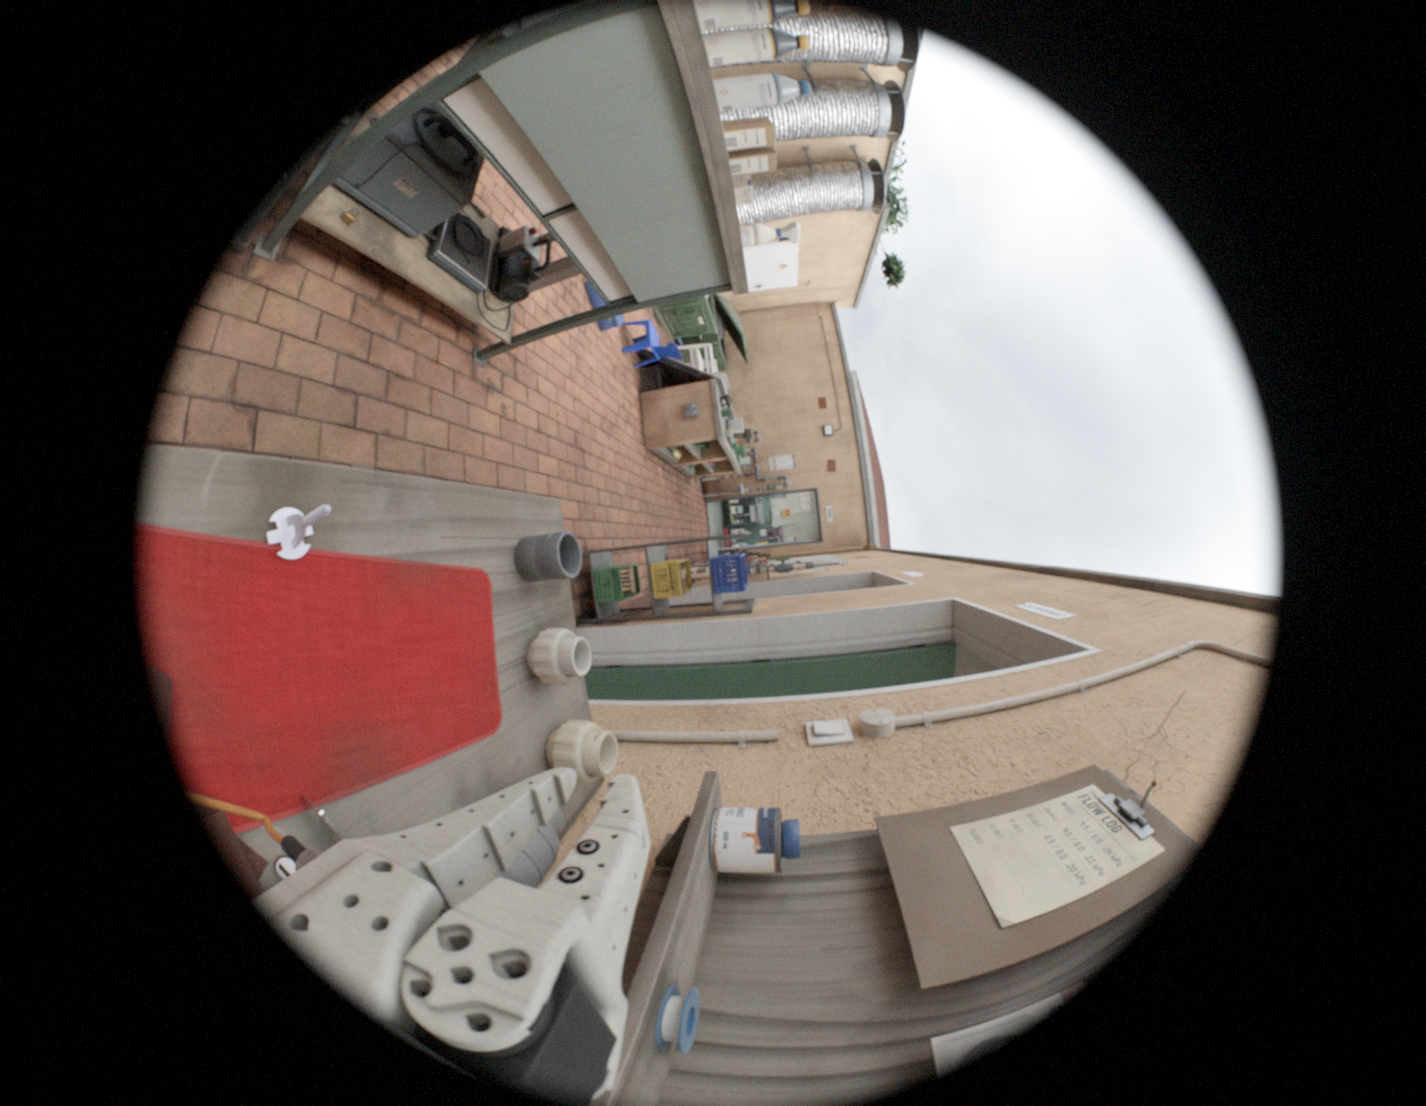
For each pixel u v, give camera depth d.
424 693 0.277
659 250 0.964
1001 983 0.126
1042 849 0.226
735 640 1.860
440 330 1.152
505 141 0.473
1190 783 0.198
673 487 4.692
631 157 0.595
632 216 0.802
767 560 6.563
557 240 0.856
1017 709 0.585
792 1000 0.177
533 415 1.830
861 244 4.517
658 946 0.178
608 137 0.523
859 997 0.165
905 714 0.687
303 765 0.149
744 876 0.338
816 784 0.520
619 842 0.070
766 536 9.522
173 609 0.078
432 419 1.158
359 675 0.216
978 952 0.152
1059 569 1.708
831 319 6.279
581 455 2.354
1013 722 0.547
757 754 0.635
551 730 0.462
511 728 0.387
